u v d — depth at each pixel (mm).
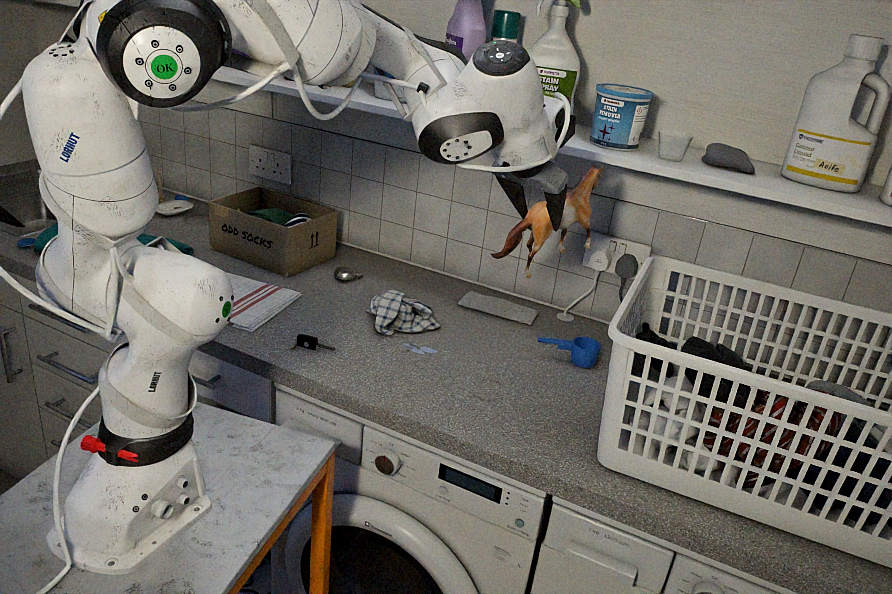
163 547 930
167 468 939
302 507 1535
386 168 1814
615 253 1602
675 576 1151
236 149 2022
